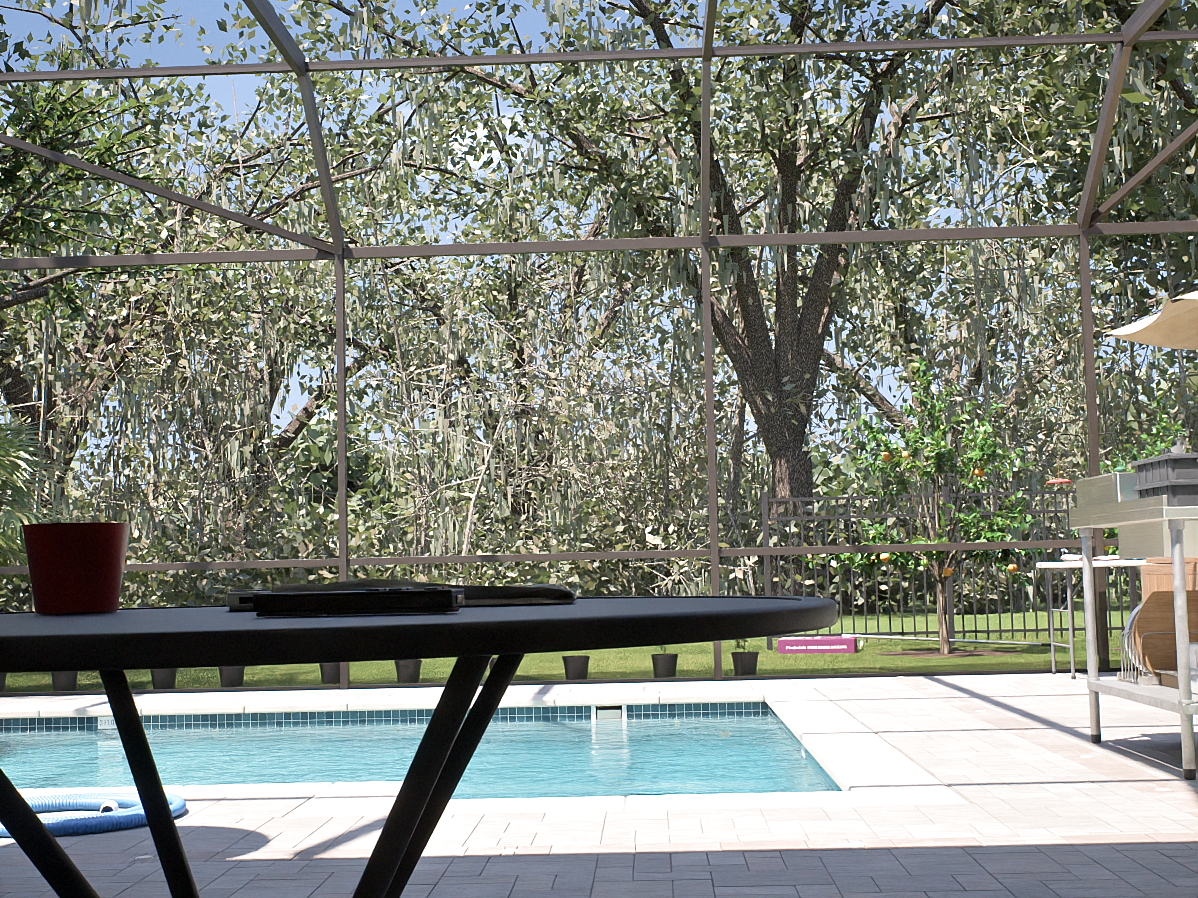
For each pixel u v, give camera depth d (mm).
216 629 957
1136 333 9785
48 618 1502
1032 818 4559
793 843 4243
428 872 3957
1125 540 6075
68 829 4667
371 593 1296
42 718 9513
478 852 4226
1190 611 6110
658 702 9371
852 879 3739
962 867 3851
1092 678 6391
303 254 10827
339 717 9452
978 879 3700
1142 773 5453
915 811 4741
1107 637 10417
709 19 8922
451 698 1231
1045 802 4852
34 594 1716
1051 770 5589
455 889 3735
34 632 1057
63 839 4614
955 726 7190
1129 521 5688
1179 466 5340
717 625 1115
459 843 4376
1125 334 9792
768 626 1169
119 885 3889
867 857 4015
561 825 4646
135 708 1649
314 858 4199
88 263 10874
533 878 3849
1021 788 5169
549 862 4055
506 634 1001
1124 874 3714
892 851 4090
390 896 1526
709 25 9020
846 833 4382
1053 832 4315
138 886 3871
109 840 4577
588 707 9405
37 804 5147
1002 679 9985
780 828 4494
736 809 4870
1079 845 4112
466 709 1238
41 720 9512
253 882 3888
